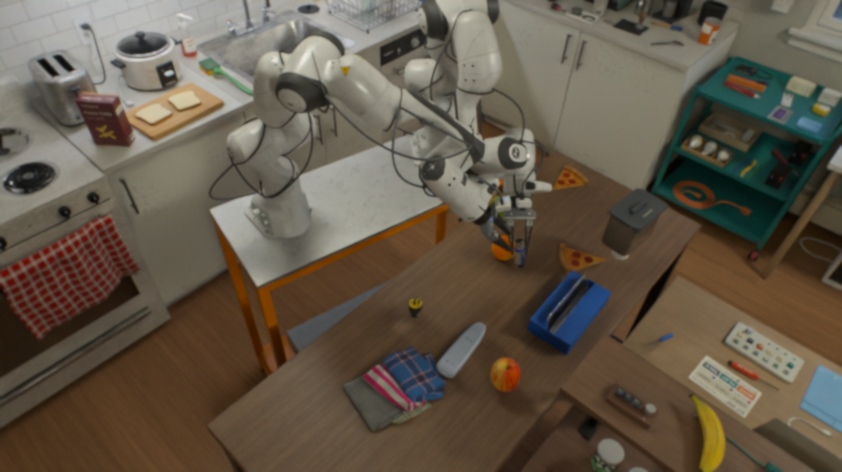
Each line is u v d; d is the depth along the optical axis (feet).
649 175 10.696
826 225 10.587
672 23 9.860
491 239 4.878
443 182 4.415
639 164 10.510
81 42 7.834
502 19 10.932
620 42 9.479
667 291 6.289
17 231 6.295
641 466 4.989
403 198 6.362
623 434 4.019
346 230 5.987
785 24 9.584
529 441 7.710
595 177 6.898
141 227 7.650
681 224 6.373
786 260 10.199
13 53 7.318
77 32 7.733
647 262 5.956
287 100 4.194
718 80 9.605
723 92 9.341
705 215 10.294
